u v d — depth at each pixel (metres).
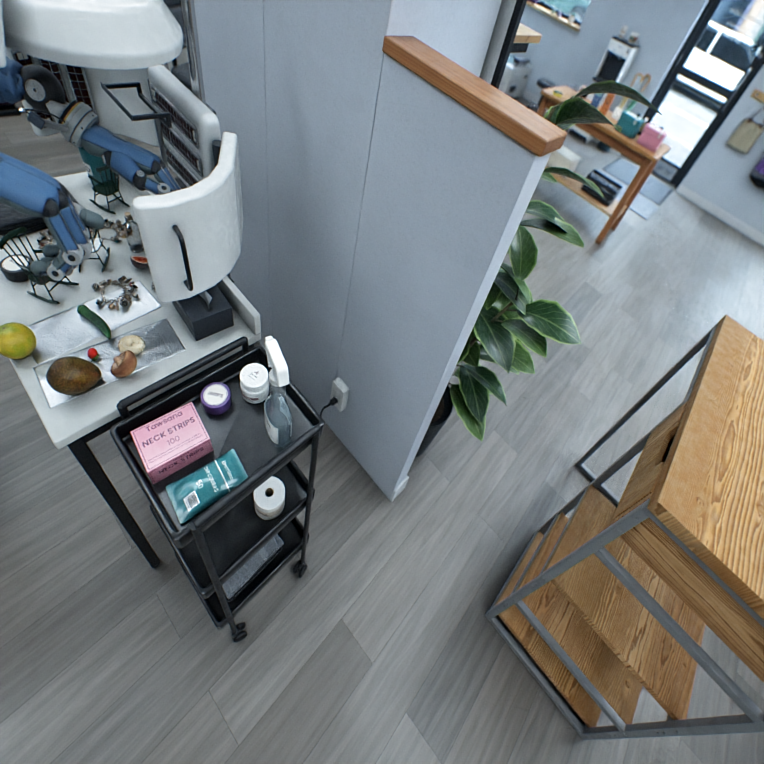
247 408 0.936
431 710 1.369
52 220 0.643
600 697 1.284
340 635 1.429
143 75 1.087
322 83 1.062
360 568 1.580
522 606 1.391
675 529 0.845
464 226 0.930
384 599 1.536
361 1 0.883
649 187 5.319
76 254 0.683
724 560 0.802
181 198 0.761
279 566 1.319
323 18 0.974
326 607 1.470
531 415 2.309
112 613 1.303
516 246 1.201
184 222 0.786
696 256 4.348
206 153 0.992
